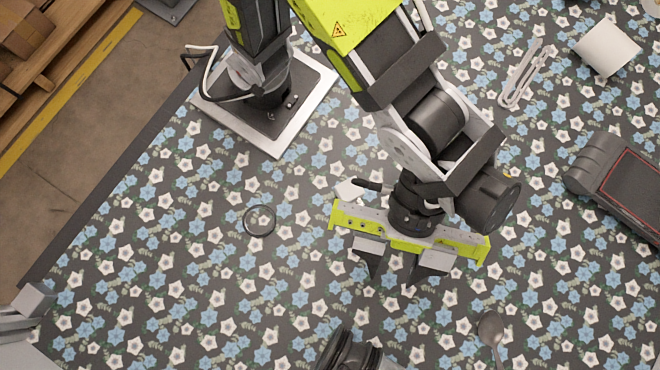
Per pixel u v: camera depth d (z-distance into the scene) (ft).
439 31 2.535
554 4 2.597
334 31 1.032
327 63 2.471
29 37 4.524
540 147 2.387
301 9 1.029
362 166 2.338
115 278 2.175
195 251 2.215
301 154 2.345
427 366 2.116
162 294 2.163
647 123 2.435
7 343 1.973
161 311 2.145
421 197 1.332
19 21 4.334
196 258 2.207
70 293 2.153
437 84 1.216
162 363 2.090
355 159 2.346
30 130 4.890
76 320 2.125
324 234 2.250
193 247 2.219
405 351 2.129
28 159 4.815
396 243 1.551
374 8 1.066
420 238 1.547
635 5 2.610
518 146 2.385
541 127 2.414
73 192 4.743
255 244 2.230
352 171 2.330
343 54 1.055
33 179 4.765
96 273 2.178
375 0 1.062
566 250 2.261
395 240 1.553
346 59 1.068
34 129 4.894
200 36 5.208
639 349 2.156
